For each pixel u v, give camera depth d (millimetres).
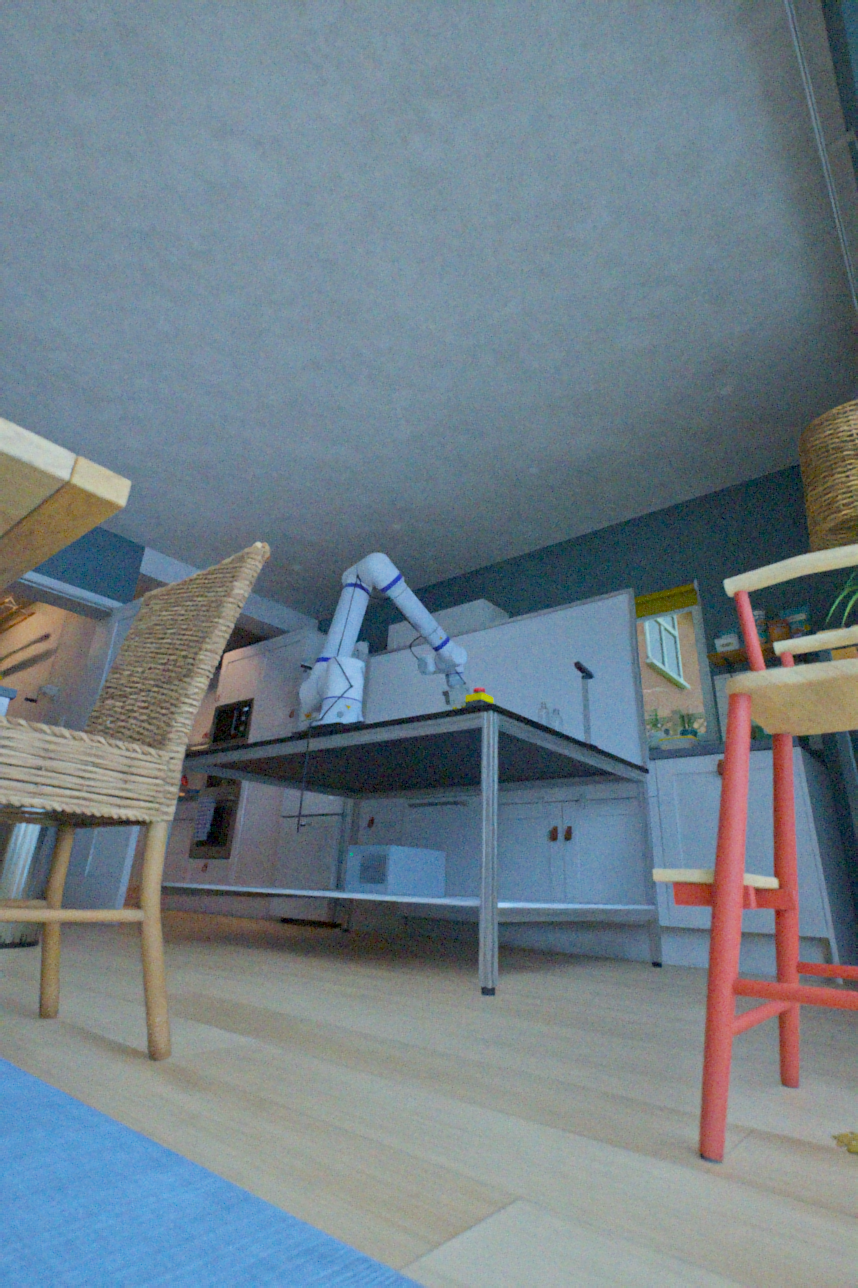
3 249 2581
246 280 2667
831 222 2336
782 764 1071
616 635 3240
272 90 2021
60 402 3411
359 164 2218
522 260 2529
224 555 4950
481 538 4545
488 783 1915
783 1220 569
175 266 2620
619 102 2012
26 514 842
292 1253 475
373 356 3022
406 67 1950
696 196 2271
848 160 2140
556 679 3380
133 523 4557
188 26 1878
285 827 4430
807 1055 1196
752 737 3307
